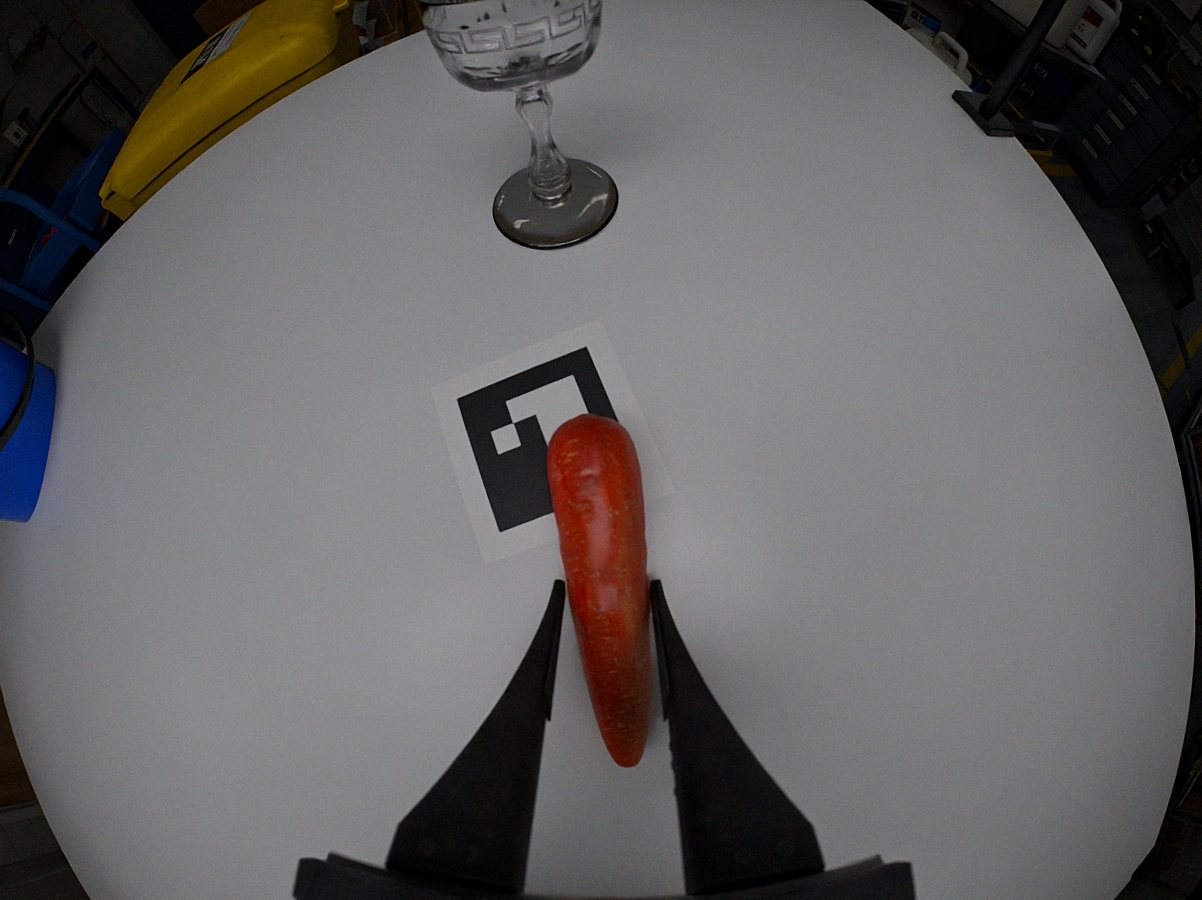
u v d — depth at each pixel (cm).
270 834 17.0
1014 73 18.8
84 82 77.4
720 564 19.7
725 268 23.1
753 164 24.8
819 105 26.2
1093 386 19.5
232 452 23.1
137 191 36.6
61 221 32.3
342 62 41.4
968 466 19.5
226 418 23.7
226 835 16.8
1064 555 17.4
